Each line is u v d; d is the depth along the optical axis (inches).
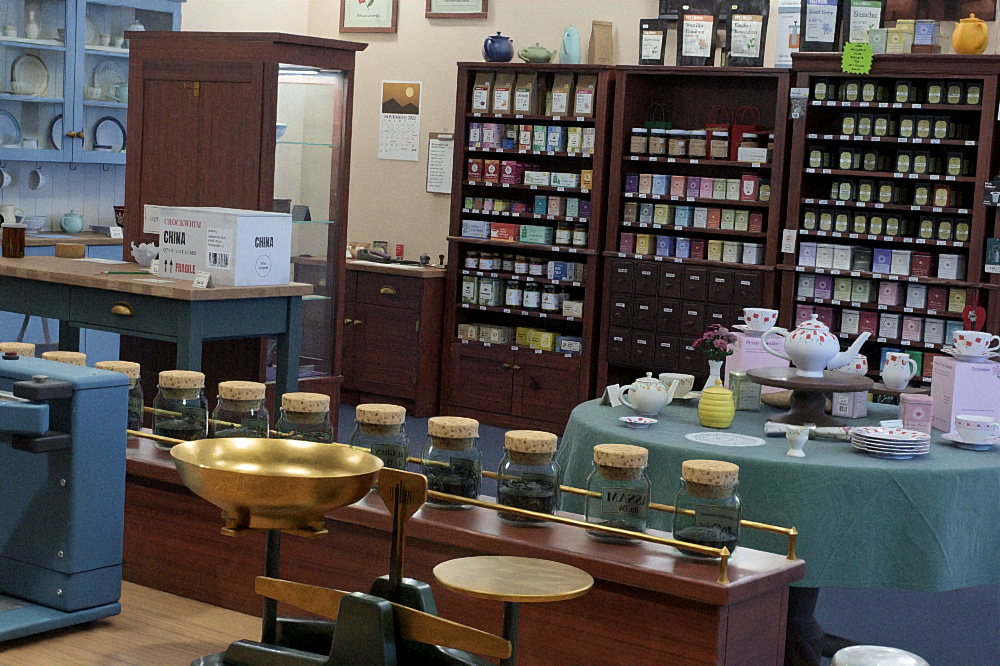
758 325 180.23
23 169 330.51
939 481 146.18
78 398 61.91
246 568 66.90
